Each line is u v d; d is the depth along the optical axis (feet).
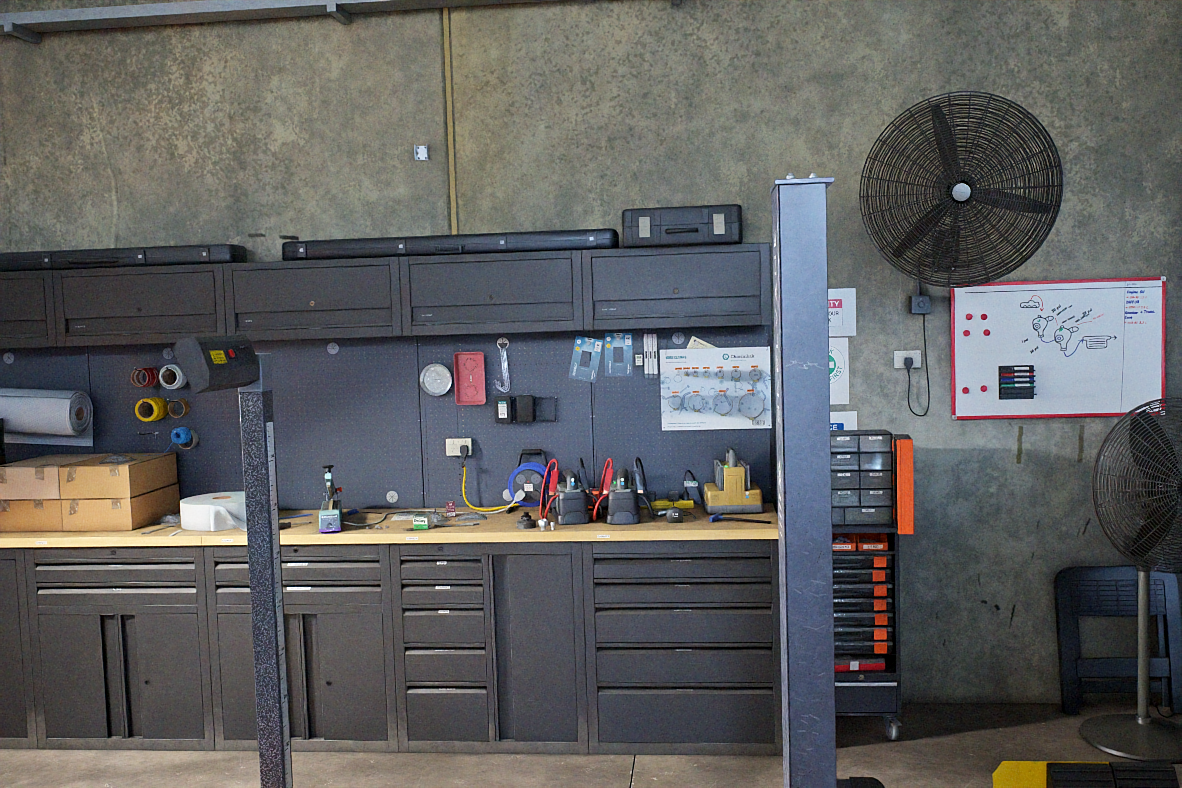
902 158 13.881
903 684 15.848
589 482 16.092
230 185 16.307
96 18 15.718
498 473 16.117
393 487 16.291
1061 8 14.970
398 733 14.595
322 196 16.180
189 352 6.295
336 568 14.518
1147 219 15.056
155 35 16.256
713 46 15.466
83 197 16.547
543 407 15.934
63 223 16.608
